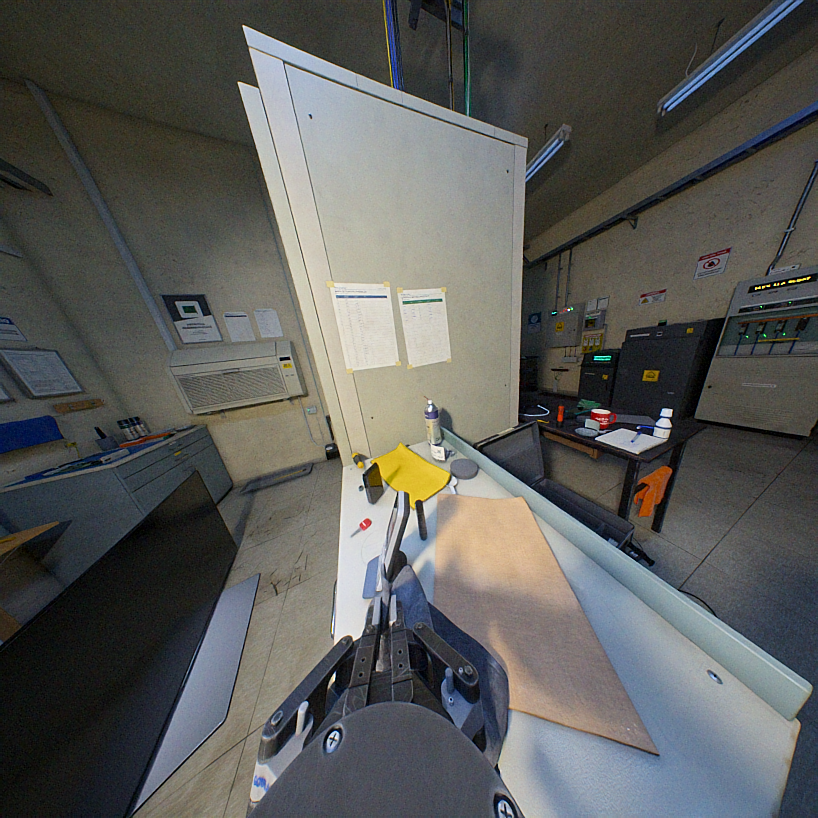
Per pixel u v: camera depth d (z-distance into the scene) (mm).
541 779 168
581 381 3001
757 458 1609
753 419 1909
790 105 1753
